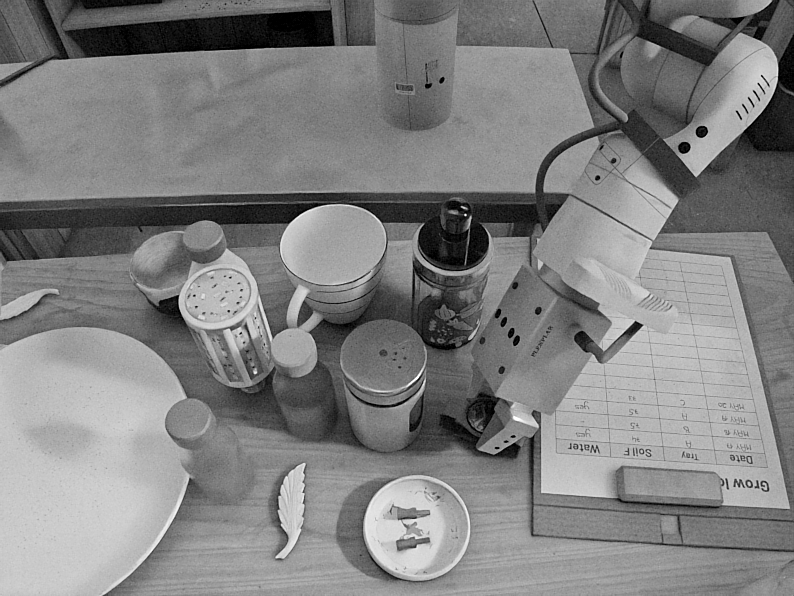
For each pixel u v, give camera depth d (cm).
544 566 45.7
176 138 72.7
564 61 81.7
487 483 49.7
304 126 73.4
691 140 37.7
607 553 46.1
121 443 50.7
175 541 46.9
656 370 55.2
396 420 46.4
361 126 73.2
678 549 46.1
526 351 43.2
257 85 78.7
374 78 79.2
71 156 71.3
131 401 53.0
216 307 43.5
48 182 68.7
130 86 79.6
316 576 45.5
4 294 61.5
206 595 44.5
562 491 48.7
